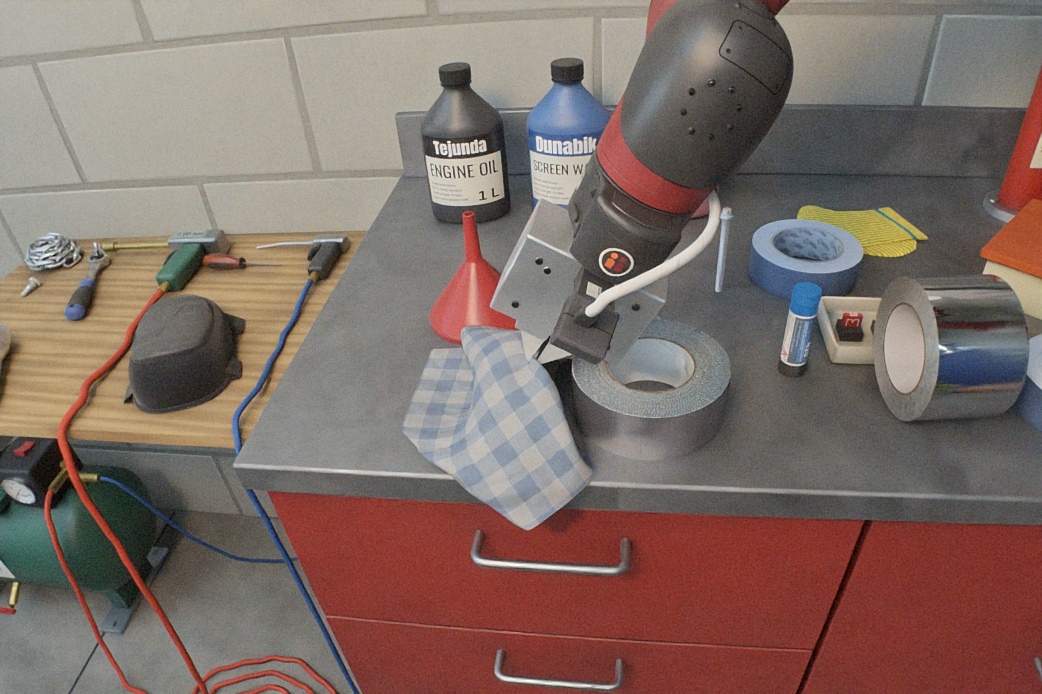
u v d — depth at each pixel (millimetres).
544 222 542
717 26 392
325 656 1492
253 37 1019
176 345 877
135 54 1053
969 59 908
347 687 1435
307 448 668
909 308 624
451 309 772
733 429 645
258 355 959
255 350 968
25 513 1382
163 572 1687
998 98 934
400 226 992
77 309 1054
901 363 649
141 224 1260
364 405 709
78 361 985
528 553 710
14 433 897
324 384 739
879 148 986
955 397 566
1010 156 963
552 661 844
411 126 1060
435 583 767
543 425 606
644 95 427
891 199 955
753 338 743
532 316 580
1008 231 755
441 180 942
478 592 767
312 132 1109
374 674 930
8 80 1103
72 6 1013
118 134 1147
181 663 1497
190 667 1137
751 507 603
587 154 892
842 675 790
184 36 1027
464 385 719
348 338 798
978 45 895
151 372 866
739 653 783
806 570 673
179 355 875
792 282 775
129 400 903
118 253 1231
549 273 544
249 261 1162
